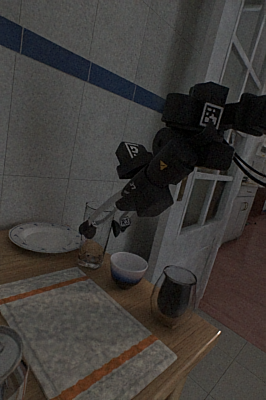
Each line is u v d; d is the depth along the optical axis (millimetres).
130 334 387
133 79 841
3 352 183
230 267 2650
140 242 1178
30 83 612
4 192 650
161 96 966
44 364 306
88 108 752
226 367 1309
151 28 827
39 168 699
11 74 576
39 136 670
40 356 315
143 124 944
